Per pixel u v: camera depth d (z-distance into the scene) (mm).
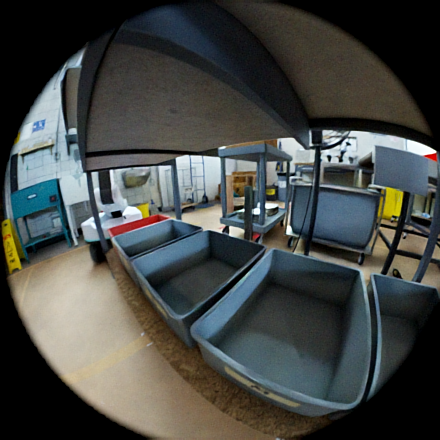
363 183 2435
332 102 295
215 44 81
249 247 599
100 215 1112
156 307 397
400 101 120
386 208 1762
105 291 718
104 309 587
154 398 248
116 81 94
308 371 222
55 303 492
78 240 1455
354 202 807
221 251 722
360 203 780
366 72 113
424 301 154
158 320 399
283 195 3365
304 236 1122
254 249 584
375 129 310
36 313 332
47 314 385
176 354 295
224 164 1285
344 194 843
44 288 557
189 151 646
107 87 97
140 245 801
